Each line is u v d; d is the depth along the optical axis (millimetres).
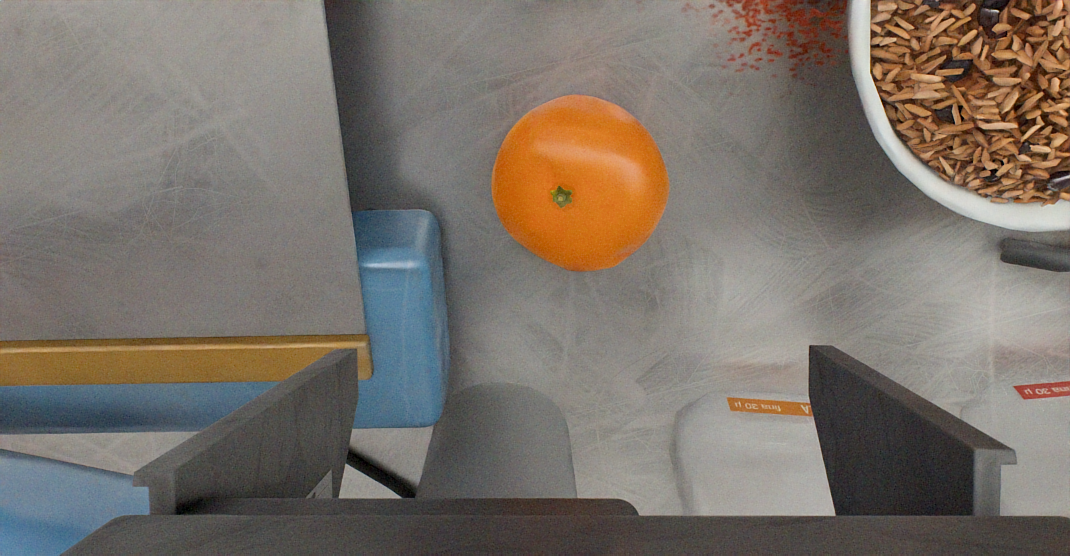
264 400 131
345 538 81
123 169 303
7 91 290
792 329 408
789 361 416
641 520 85
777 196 377
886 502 129
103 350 336
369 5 340
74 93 290
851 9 280
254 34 281
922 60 287
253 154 300
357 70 352
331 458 157
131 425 362
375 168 371
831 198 378
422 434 436
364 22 343
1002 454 100
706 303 402
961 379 421
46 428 363
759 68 352
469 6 341
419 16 342
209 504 102
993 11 267
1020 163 292
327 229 313
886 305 402
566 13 342
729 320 406
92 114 293
